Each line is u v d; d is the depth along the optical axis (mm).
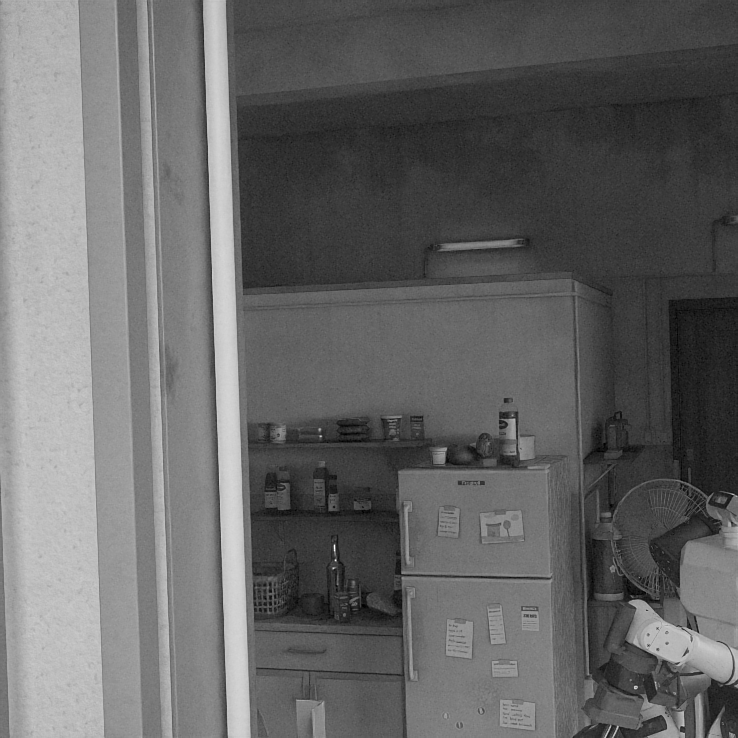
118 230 676
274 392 5099
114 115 675
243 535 783
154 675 694
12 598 755
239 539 780
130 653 679
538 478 4126
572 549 4688
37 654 750
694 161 7076
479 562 4193
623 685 2277
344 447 5011
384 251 7648
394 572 4958
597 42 4908
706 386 7166
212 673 770
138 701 678
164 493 720
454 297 4847
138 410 684
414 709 4273
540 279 4750
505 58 5021
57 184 739
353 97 6749
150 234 721
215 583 778
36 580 749
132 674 679
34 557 749
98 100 678
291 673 4565
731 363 7121
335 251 7745
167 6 735
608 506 5841
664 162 7126
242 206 7930
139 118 696
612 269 7228
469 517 4200
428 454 4905
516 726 4161
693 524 2901
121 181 675
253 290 5112
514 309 4789
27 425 749
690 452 7190
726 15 4757
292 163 7820
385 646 4452
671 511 4214
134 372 681
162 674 725
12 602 755
